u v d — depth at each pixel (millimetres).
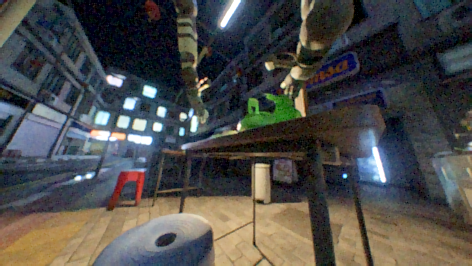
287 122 159
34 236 849
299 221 1254
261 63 7110
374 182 3696
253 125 248
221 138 296
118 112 3187
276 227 1121
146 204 1484
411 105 2668
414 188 3104
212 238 315
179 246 284
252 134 209
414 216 1547
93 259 691
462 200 1237
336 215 1454
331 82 3964
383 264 760
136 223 1072
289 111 321
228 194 2072
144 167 5558
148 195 1817
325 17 161
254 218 916
